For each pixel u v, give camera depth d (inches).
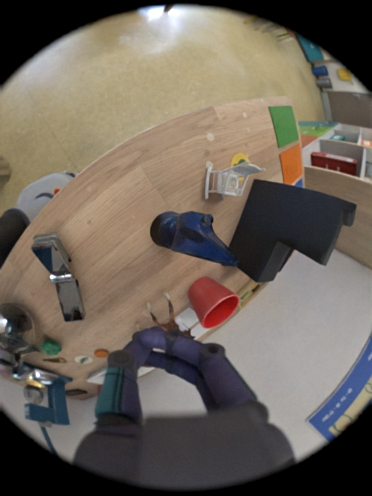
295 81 37.50
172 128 7.29
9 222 9.43
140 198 8.58
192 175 9.37
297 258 24.22
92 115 24.12
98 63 15.04
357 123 37.64
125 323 12.62
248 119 8.83
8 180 19.21
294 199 8.56
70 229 7.29
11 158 17.17
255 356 16.98
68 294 7.65
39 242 5.23
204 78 28.74
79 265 8.45
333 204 6.02
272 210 10.21
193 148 8.47
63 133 22.83
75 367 12.44
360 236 13.46
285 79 35.61
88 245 8.26
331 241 6.18
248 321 21.52
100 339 12.14
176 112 32.93
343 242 17.65
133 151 7.08
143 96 26.78
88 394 17.71
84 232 7.81
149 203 8.98
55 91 14.63
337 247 19.54
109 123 27.41
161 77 24.86
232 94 34.92
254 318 21.37
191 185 9.68
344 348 9.77
